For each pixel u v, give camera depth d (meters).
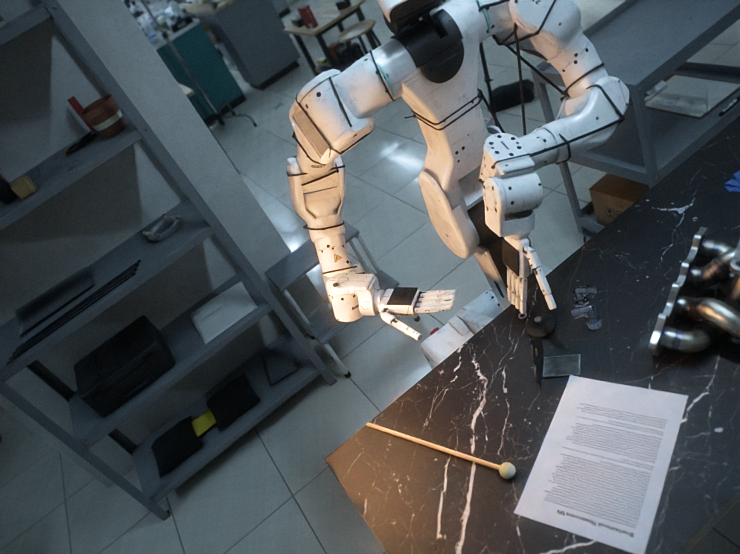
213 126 5.787
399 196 3.617
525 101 3.786
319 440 2.467
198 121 2.395
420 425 1.256
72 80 2.137
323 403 2.612
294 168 1.436
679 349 1.085
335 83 1.198
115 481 2.324
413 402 1.309
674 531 0.912
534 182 1.191
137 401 2.267
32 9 1.865
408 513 1.119
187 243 2.125
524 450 1.114
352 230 2.641
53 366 2.469
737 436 0.974
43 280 2.331
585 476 1.030
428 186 1.411
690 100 2.216
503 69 4.302
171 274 2.569
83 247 2.358
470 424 1.206
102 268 2.272
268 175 4.673
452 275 2.877
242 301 2.447
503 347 1.316
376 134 4.395
